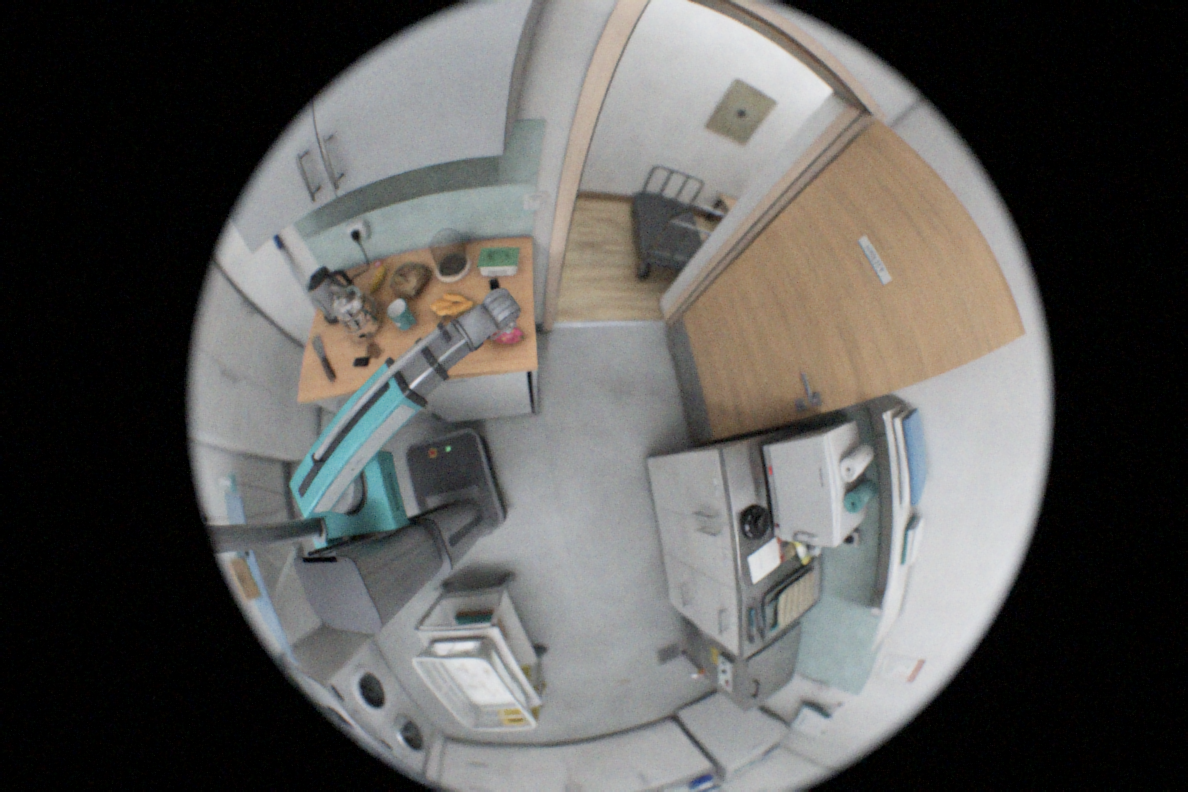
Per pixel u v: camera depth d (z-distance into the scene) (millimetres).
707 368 1700
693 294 1751
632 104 1282
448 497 1180
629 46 647
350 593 218
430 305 748
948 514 384
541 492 1589
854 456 680
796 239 879
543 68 279
